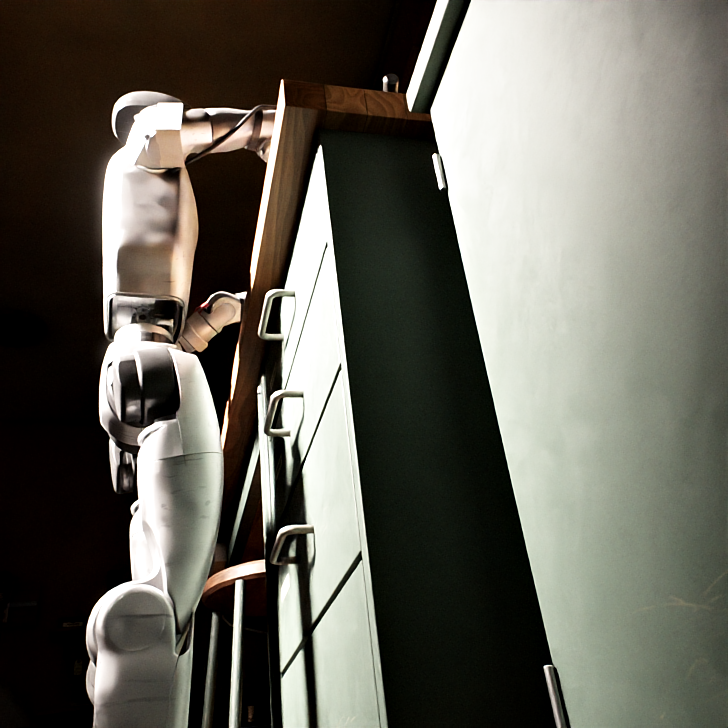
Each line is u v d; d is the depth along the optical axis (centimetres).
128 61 292.3
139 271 119.0
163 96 143.2
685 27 47.5
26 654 435.0
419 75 89.6
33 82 295.9
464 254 80.2
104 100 305.5
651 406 49.3
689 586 45.6
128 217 121.2
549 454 61.8
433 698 64.3
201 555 92.1
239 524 184.0
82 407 497.5
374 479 73.3
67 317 417.6
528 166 66.8
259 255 115.5
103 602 88.1
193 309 423.9
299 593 100.0
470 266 78.5
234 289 413.1
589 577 55.9
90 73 295.0
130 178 124.8
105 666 83.4
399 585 68.5
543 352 63.2
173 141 122.7
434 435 77.3
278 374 123.0
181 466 96.1
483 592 69.9
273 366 128.6
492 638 68.0
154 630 86.1
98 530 477.3
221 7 278.3
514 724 64.7
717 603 43.4
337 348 82.5
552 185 62.6
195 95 307.8
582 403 57.2
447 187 85.6
